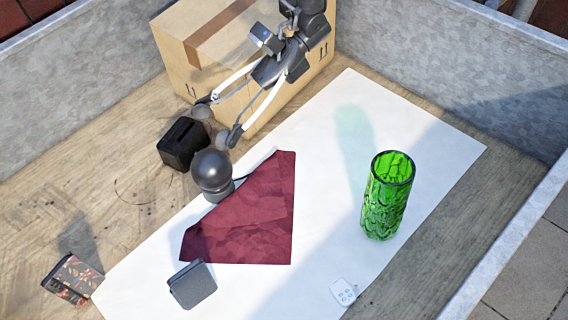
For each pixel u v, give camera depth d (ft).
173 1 4.309
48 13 4.576
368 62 4.441
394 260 3.345
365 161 3.849
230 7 3.811
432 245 3.388
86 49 3.918
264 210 3.652
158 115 4.338
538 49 3.121
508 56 3.316
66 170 4.049
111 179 3.956
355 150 3.923
